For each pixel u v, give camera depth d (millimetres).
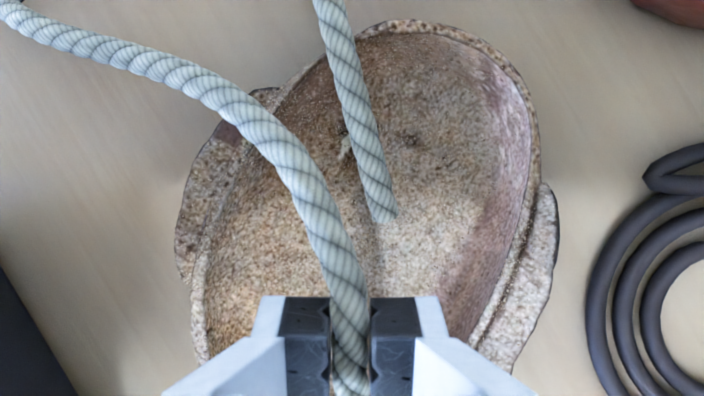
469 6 177
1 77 186
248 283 172
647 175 165
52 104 185
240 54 181
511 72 145
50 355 180
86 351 186
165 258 184
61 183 186
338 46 140
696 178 163
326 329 105
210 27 182
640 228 170
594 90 175
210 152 150
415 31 146
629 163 175
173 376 185
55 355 187
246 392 95
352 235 176
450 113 170
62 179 186
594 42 175
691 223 169
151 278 184
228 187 151
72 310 186
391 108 172
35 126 186
